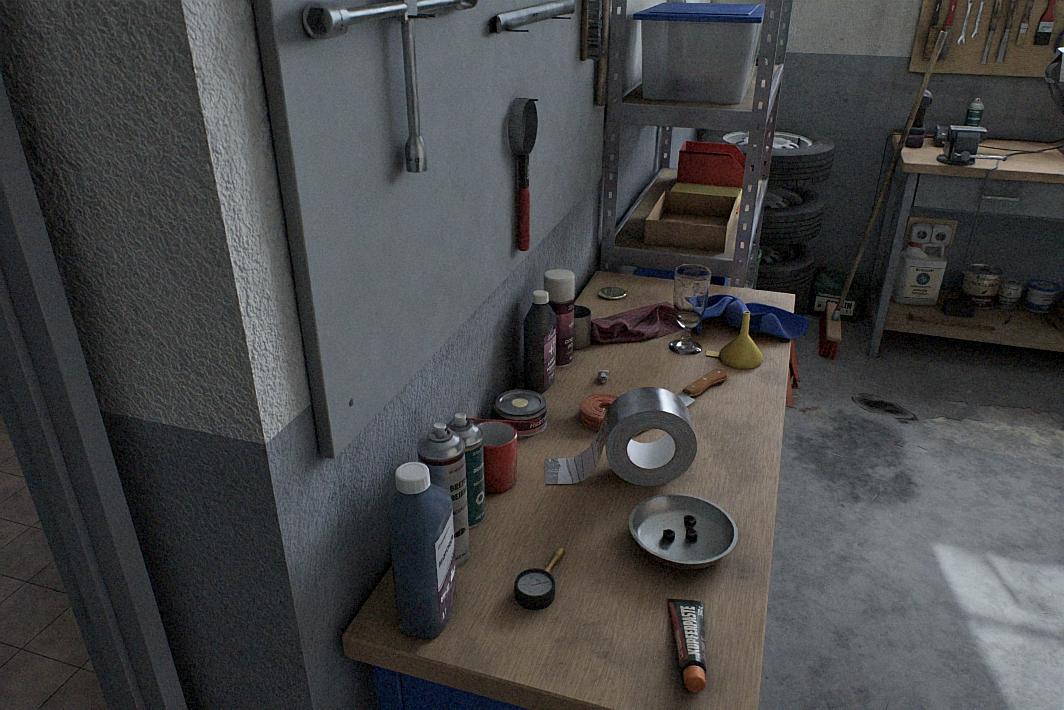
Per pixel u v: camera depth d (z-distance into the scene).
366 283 0.936
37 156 0.749
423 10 0.927
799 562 2.446
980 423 3.151
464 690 0.996
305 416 0.892
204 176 0.699
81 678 2.061
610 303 1.965
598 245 2.209
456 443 1.060
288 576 0.910
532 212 1.510
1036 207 3.171
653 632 1.032
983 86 3.536
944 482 2.807
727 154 2.604
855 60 3.647
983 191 3.156
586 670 0.978
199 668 1.055
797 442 3.030
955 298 3.845
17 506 2.686
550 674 0.973
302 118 0.768
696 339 1.788
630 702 0.937
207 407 0.828
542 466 1.357
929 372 3.520
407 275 1.037
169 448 0.876
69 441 0.831
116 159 0.721
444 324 1.180
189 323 0.783
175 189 0.715
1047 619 2.241
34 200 0.730
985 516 2.641
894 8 3.512
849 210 3.943
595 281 2.092
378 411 1.015
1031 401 3.299
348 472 1.007
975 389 3.387
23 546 2.509
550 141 1.554
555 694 0.949
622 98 2.070
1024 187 3.153
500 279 1.390
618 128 2.024
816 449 2.988
